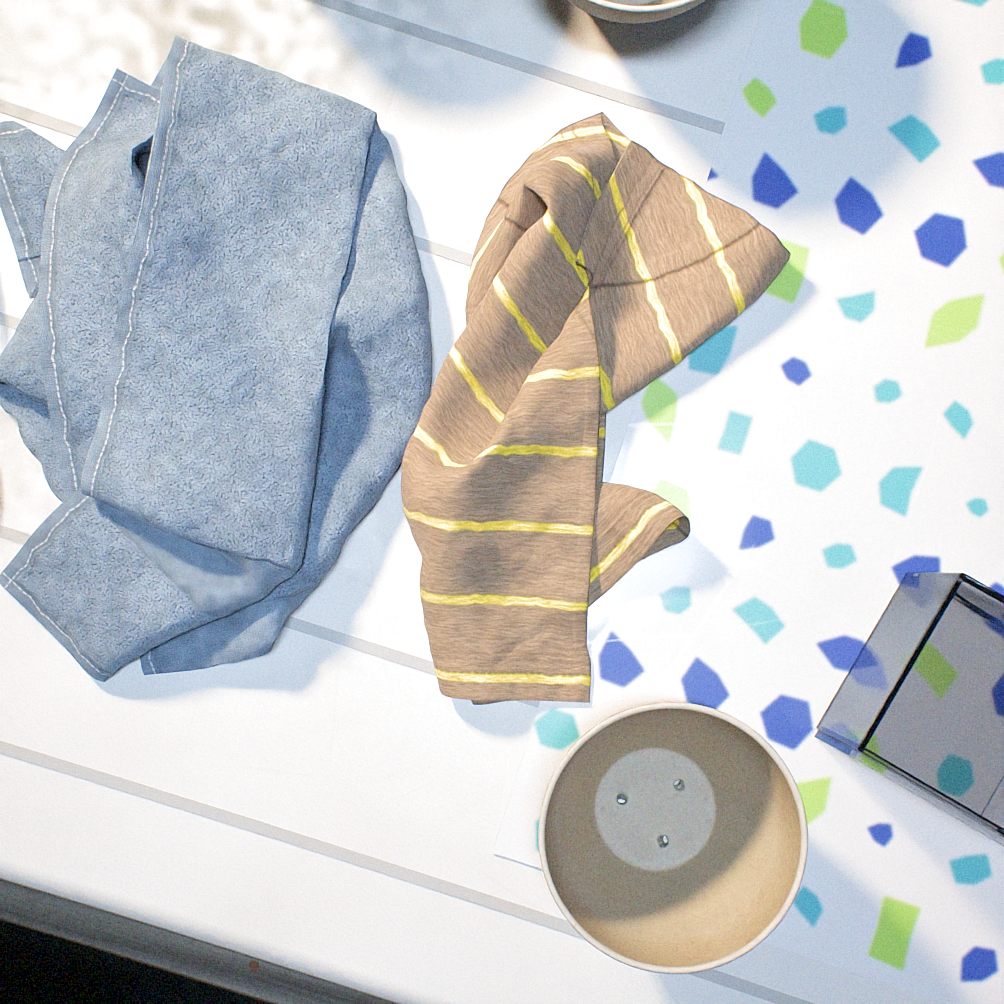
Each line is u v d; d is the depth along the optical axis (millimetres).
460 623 646
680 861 652
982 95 670
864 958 655
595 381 648
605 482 656
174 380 638
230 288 645
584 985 656
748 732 589
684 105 671
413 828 659
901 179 669
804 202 668
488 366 654
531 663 657
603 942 589
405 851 659
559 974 657
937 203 668
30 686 662
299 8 673
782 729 659
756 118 670
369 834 659
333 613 663
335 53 672
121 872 659
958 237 668
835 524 663
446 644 647
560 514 649
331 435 658
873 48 671
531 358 659
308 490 642
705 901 629
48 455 652
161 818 659
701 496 663
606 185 657
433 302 668
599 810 653
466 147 671
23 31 673
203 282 641
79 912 1213
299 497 639
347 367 659
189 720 661
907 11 671
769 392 665
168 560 644
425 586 645
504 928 657
